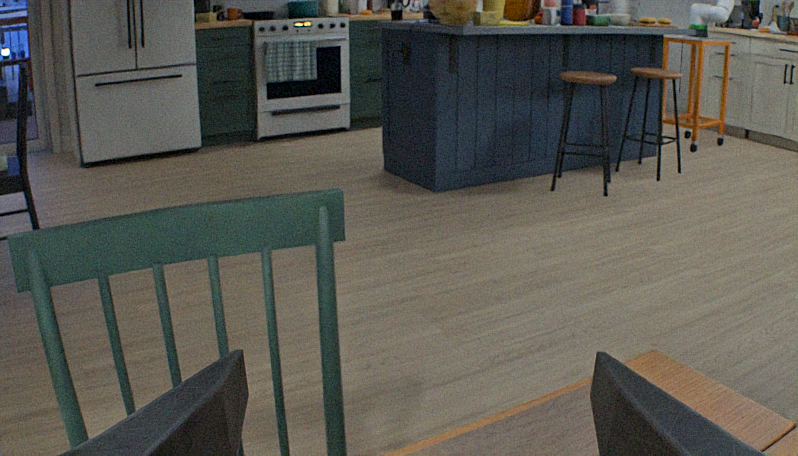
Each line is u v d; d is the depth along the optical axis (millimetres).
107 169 4464
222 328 822
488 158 4016
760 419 540
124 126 4513
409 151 4057
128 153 4574
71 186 4067
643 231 3261
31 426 1711
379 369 2081
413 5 6033
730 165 4558
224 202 814
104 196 3850
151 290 2613
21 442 1637
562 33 3725
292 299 2557
